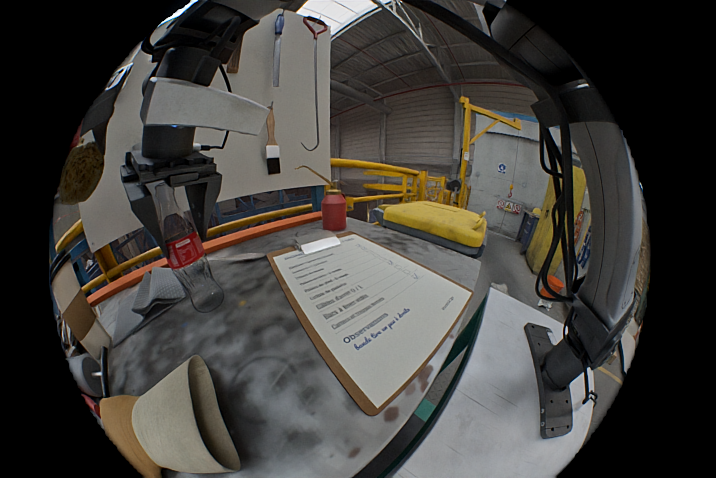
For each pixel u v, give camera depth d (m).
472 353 0.157
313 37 0.230
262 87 0.263
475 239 0.440
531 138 1.657
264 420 0.075
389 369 0.117
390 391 0.099
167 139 0.062
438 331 0.148
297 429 0.073
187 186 0.124
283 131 0.373
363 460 0.055
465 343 0.324
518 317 0.190
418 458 0.068
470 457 0.053
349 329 0.158
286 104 0.334
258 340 0.141
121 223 0.148
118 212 0.134
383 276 0.242
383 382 0.107
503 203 2.867
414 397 0.095
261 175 0.391
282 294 0.208
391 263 0.277
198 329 0.137
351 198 0.788
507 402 0.086
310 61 0.288
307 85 0.335
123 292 0.148
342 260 0.286
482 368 0.135
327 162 0.522
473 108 1.090
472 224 0.479
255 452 0.051
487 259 2.053
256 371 0.111
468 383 0.124
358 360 0.126
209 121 0.055
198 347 0.117
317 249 0.323
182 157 0.086
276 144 0.354
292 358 0.128
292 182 0.468
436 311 0.174
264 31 0.142
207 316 0.158
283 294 0.209
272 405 0.087
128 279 0.170
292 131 0.390
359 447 0.064
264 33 0.148
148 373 0.065
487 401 0.098
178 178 0.084
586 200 0.607
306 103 0.368
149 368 0.070
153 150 0.057
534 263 1.564
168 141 0.064
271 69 0.243
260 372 0.111
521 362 0.121
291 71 0.279
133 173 0.055
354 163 0.728
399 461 0.076
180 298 0.173
